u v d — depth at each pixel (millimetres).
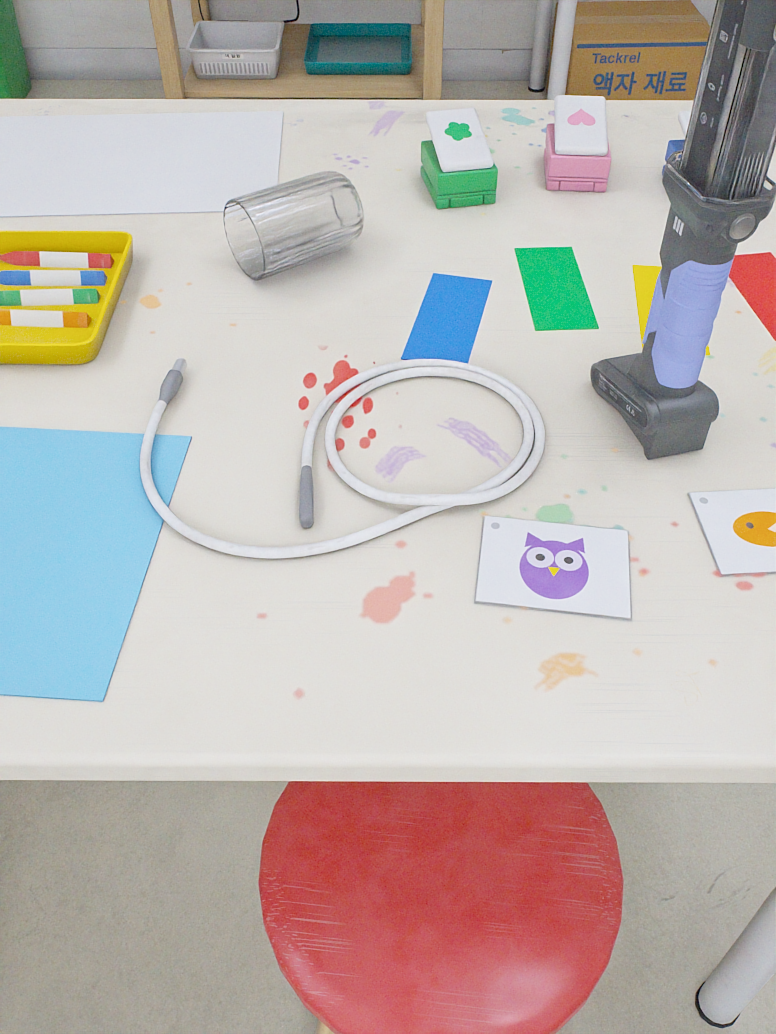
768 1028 932
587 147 850
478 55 2486
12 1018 938
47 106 1007
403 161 920
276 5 2407
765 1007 946
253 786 1111
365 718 489
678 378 592
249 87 2125
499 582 550
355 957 665
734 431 645
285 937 677
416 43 2307
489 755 475
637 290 762
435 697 498
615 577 553
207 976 965
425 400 668
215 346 712
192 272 783
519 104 1012
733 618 534
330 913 686
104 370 691
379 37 2324
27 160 918
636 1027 933
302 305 749
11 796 1102
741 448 633
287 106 1008
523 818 737
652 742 480
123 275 760
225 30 2225
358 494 603
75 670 508
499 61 2497
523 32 2453
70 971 969
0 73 2310
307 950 669
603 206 860
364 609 538
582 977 659
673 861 1049
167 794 1104
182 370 678
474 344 714
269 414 657
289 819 737
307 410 660
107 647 518
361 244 813
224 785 1112
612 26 2210
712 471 618
